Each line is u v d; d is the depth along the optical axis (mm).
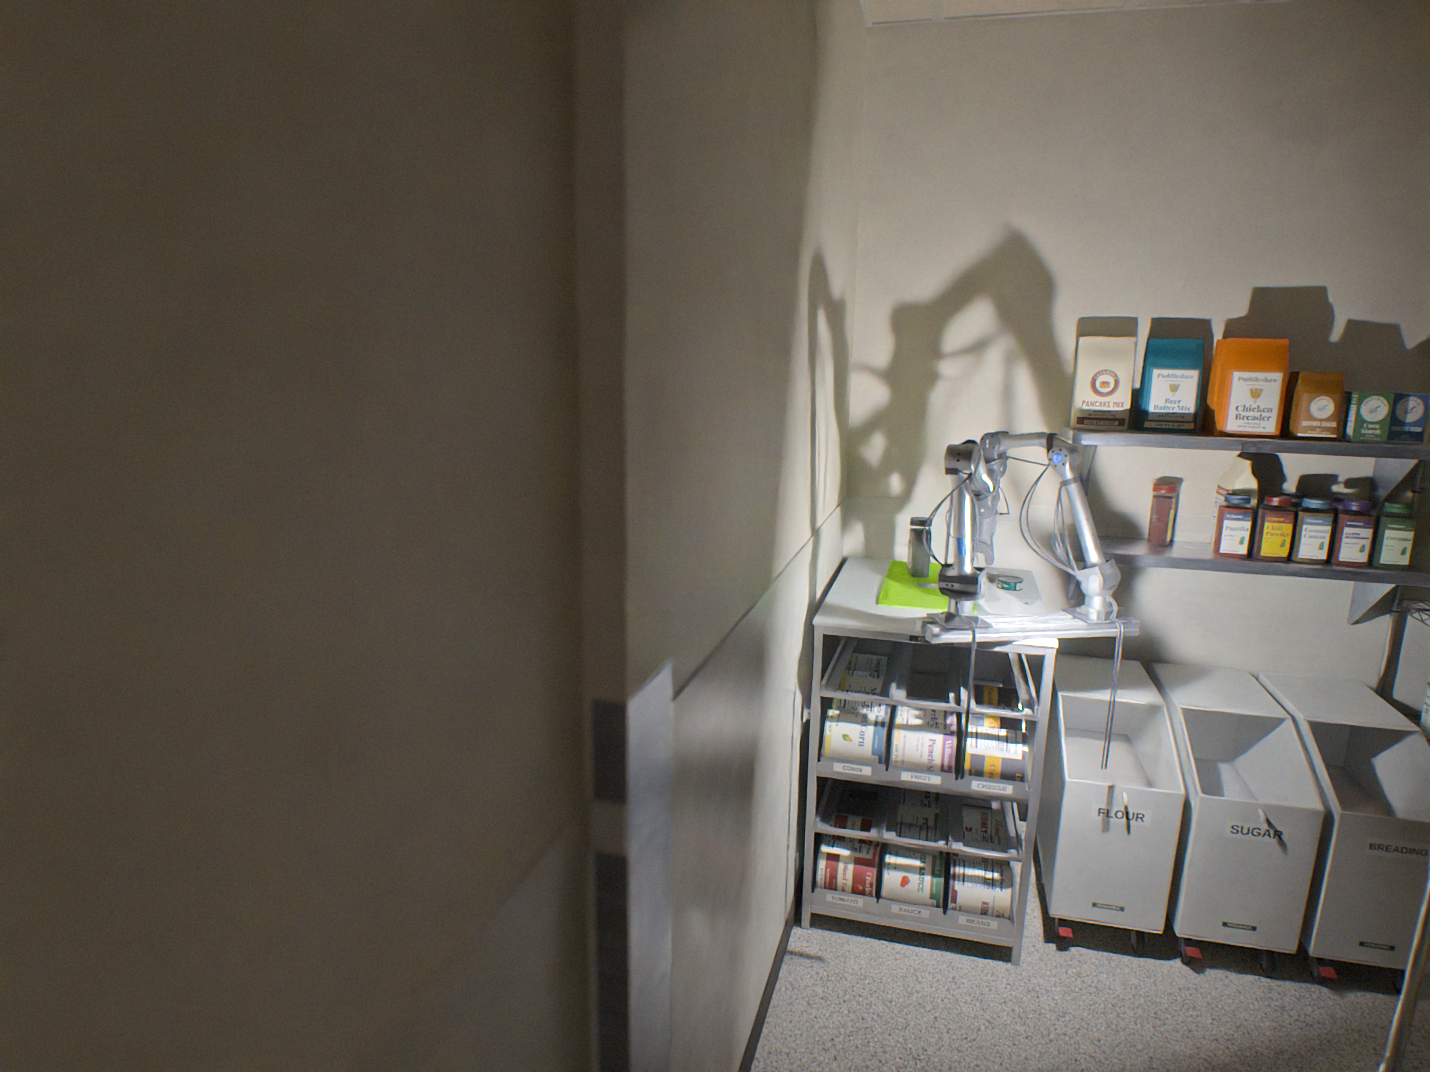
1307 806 2368
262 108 452
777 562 1986
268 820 495
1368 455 2488
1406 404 2511
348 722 560
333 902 556
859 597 2681
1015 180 2867
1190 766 2456
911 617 2477
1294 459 2806
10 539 343
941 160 2916
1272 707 2619
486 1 652
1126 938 2604
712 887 1590
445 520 654
